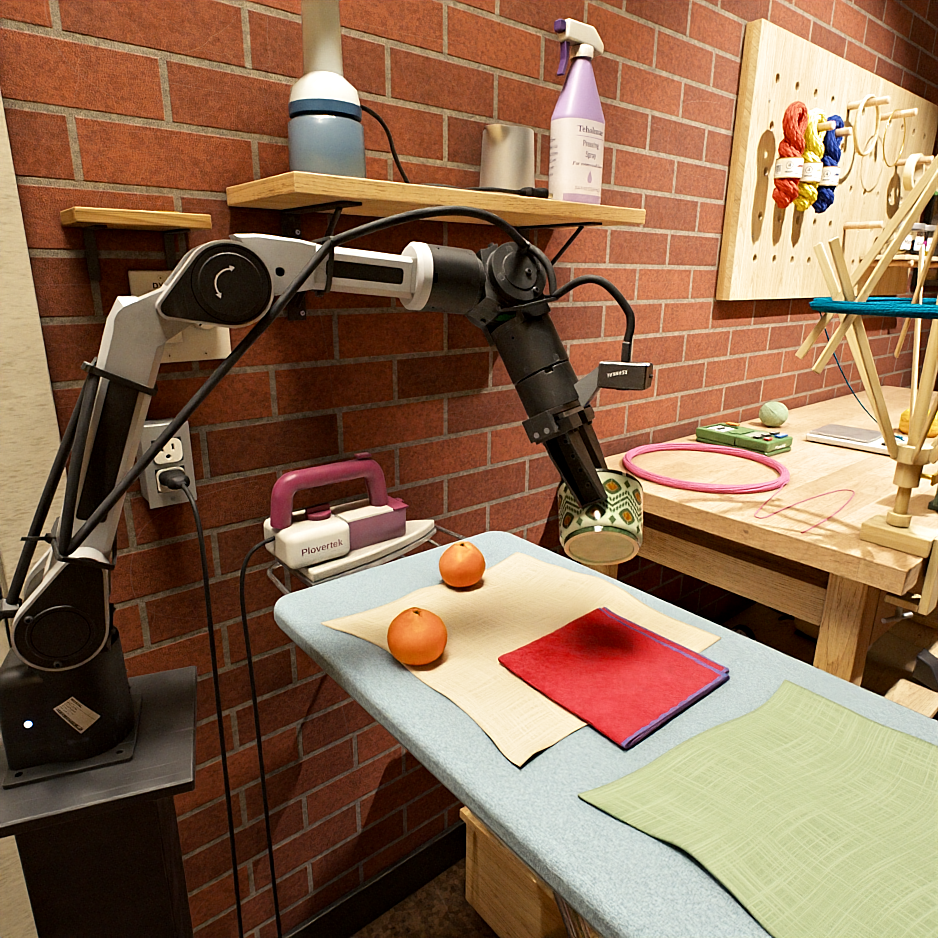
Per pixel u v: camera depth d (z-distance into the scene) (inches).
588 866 17.12
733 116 59.38
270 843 37.60
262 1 32.38
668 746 21.50
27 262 28.23
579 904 16.69
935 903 16.10
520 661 25.49
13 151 27.56
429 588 31.86
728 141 59.75
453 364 45.15
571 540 24.16
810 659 72.06
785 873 16.83
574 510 24.23
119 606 34.48
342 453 41.08
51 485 18.37
